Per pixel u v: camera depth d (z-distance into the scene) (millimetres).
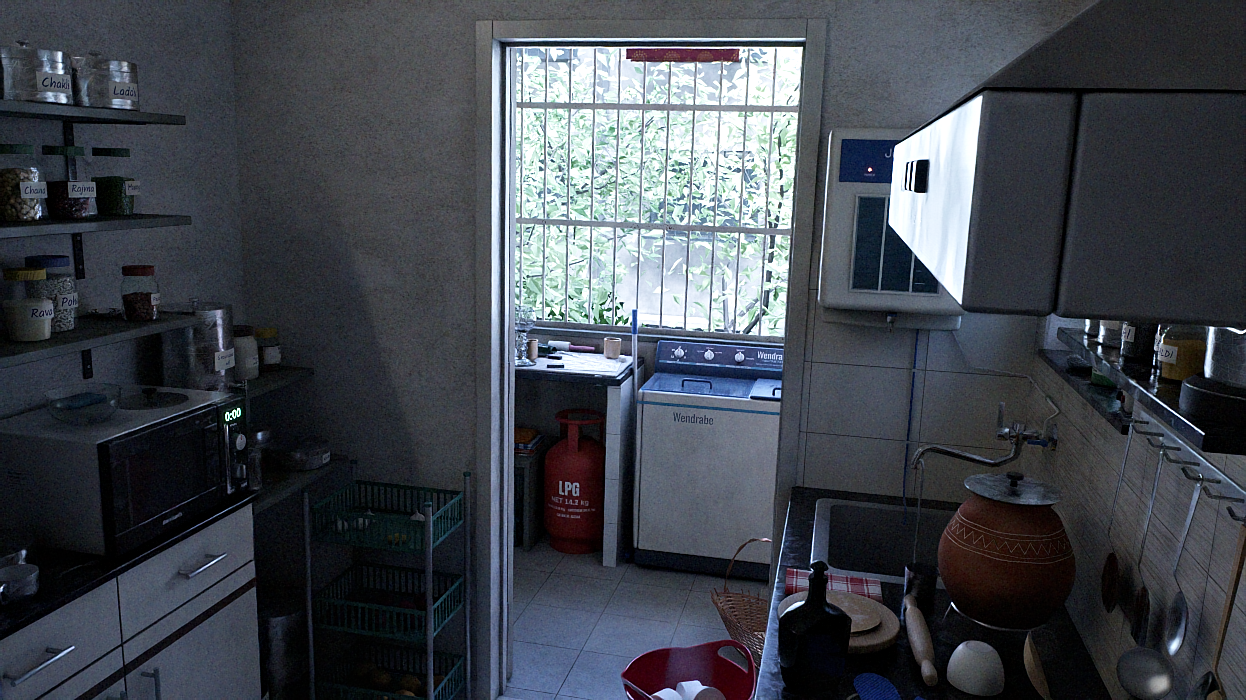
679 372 4234
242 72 2818
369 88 2735
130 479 2002
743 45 2541
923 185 504
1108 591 1582
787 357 2585
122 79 2119
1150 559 1468
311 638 2739
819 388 2587
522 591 3834
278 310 2936
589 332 4407
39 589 1846
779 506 2667
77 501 1966
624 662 3307
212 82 2735
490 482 2861
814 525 2358
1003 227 315
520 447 4220
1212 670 1212
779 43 2519
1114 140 302
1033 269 315
